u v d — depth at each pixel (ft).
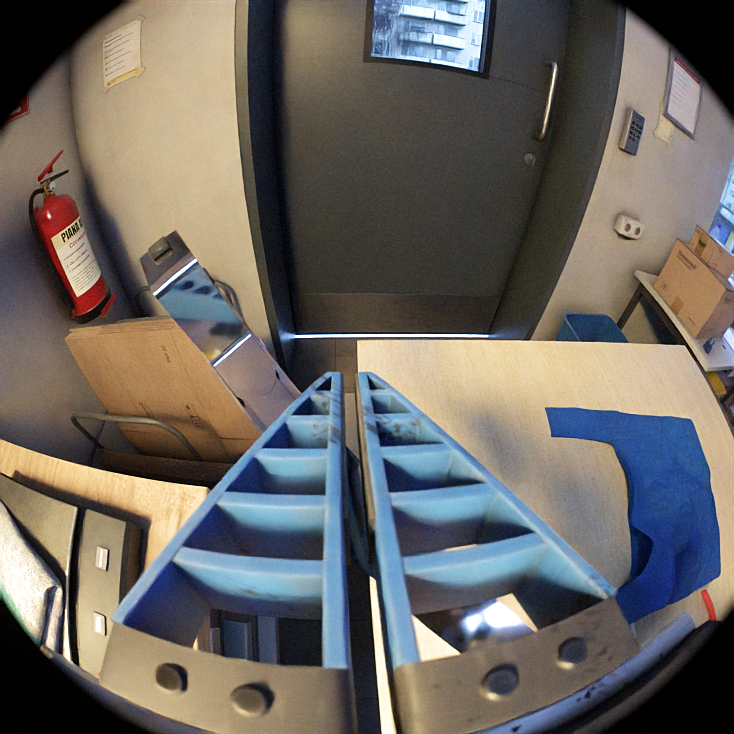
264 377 0.396
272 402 0.397
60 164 1.539
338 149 3.214
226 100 1.893
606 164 2.332
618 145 2.116
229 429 2.784
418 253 4.404
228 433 2.826
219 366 0.388
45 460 0.817
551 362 1.526
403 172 3.482
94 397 2.672
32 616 0.236
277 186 3.506
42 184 1.232
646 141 1.961
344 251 4.325
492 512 0.183
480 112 2.826
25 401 1.562
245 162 2.404
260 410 0.393
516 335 4.649
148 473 2.321
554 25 1.645
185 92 1.721
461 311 5.259
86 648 0.329
